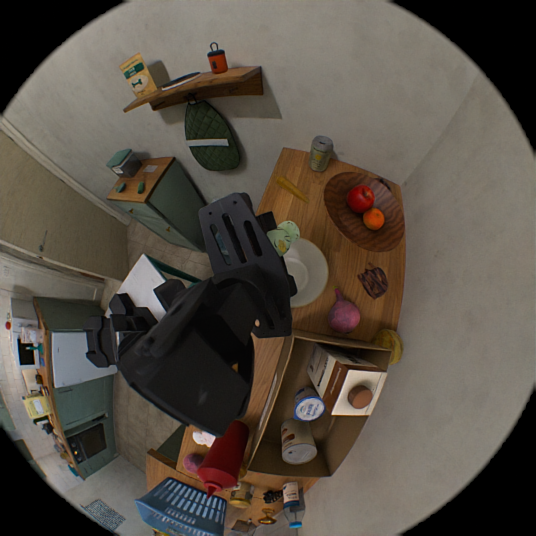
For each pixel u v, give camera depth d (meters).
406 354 0.271
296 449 0.210
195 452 0.299
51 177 0.505
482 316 0.097
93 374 0.875
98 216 1.143
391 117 0.237
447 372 0.133
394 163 0.375
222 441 0.236
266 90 0.305
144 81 0.211
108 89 0.218
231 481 0.135
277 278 0.145
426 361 0.200
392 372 0.291
